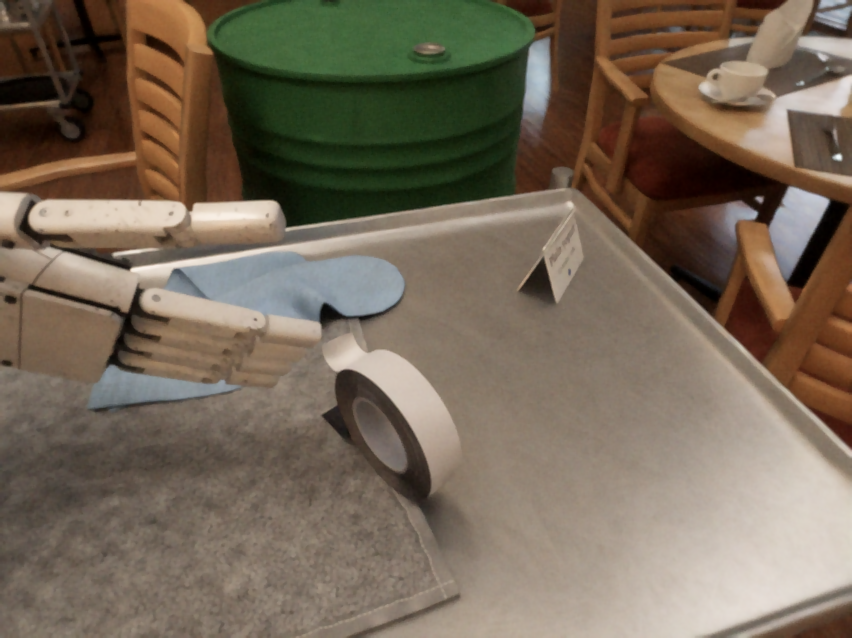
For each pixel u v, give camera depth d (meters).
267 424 0.395
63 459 0.372
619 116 3.057
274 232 0.195
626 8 1.639
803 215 2.274
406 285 0.524
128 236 0.196
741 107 1.200
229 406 0.407
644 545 0.334
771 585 0.317
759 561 0.327
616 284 0.527
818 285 0.674
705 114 1.169
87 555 0.323
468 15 1.134
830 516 0.349
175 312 0.257
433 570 0.318
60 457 0.373
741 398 0.422
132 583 0.311
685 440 0.392
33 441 0.383
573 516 0.348
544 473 0.371
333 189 0.958
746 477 0.370
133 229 0.193
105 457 0.374
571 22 4.562
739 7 3.211
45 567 0.318
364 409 0.350
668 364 0.448
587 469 0.374
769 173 1.015
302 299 0.471
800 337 0.738
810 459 0.381
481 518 0.347
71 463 0.370
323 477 0.363
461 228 0.600
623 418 0.407
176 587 0.310
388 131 0.892
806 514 0.350
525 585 0.316
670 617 0.304
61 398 0.412
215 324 0.266
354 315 0.480
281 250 0.566
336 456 0.375
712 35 1.738
